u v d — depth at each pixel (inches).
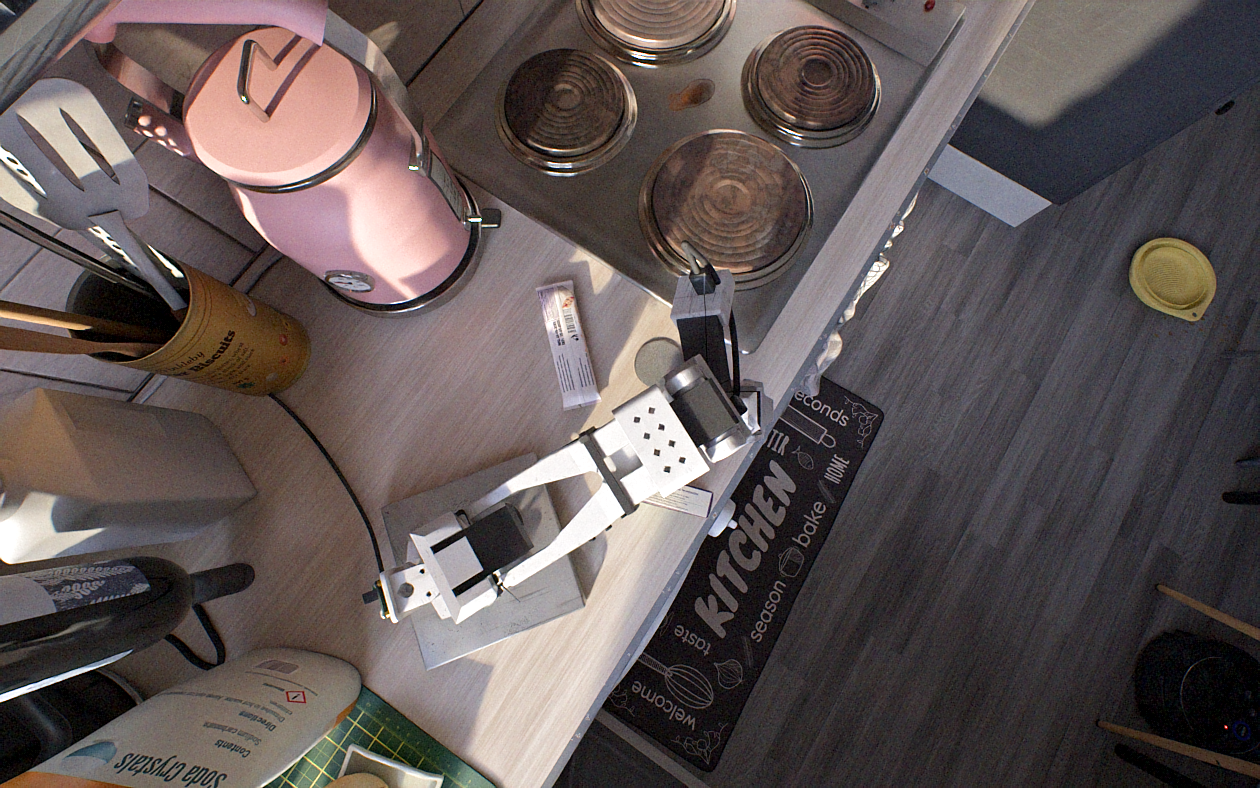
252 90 13.51
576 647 18.98
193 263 19.40
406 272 18.21
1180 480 56.55
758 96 22.95
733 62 23.78
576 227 21.95
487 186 22.24
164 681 18.52
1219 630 53.61
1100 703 52.07
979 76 24.01
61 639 11.72
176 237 18.30
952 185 62.00
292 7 10.77
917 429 57.11
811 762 50.57
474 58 23.71
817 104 22.48
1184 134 64.95
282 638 18.86
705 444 9.86
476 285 21.60
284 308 21.26
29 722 13.52
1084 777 50.75
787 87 22.62
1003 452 56.79
